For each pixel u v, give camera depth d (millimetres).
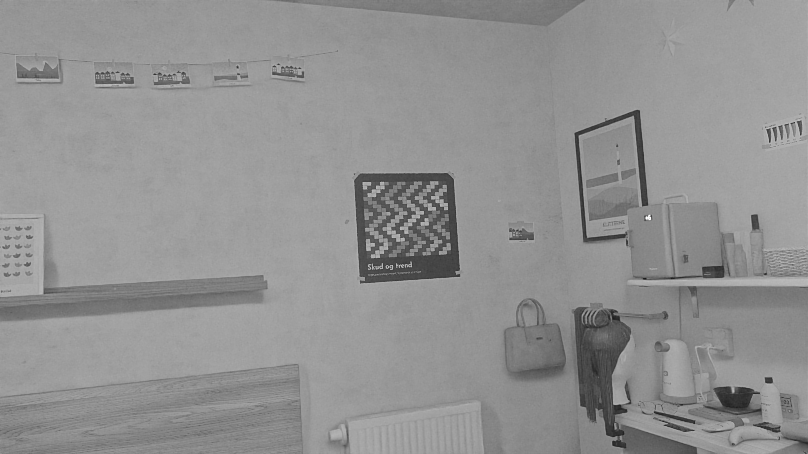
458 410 2820
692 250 2227
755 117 2148
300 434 2616
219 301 2597
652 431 2031
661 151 2560
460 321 2968
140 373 2470
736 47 2210
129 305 2478
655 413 2150
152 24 2599
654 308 2626
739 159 2213
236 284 2515
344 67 2875
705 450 1902
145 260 2512
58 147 2438
